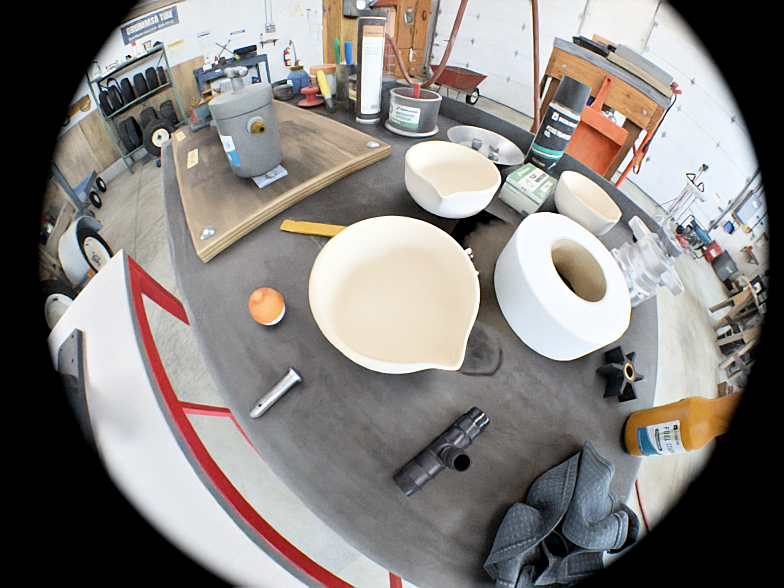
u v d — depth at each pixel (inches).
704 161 64.67
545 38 104.55
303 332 7.01
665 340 42.31
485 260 9.72
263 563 2.06
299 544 15.91
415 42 155.94
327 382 6.16
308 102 19.52
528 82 137.33
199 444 4.63
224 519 2.66
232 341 6.33
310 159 11.96
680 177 86.35
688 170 78.63
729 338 32.29
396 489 4.42
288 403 5.56
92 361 3.58
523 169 12.36
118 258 6.91
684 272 65.86
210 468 4.08
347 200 11.11
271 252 8.76
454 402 6.17
